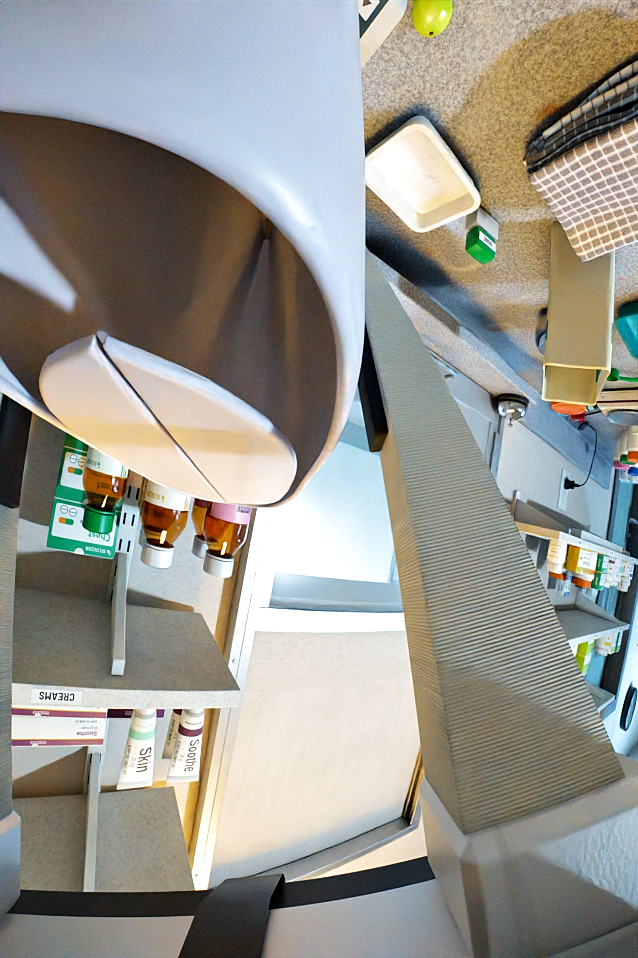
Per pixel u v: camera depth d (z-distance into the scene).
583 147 0.270
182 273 0.125
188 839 0.524
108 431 0.059
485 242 0.449
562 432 1.102
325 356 0.075
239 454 0.063
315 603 0.635
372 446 0.053
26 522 0.401
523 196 0.409
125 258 0.082
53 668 0.281
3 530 0.051
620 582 1.181
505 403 0.803
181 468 0.088
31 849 0.334
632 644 2.089
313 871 0.629
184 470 0.090
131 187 0.075
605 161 0.269
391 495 0.052
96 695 0.279
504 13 0.241
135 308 0.095
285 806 0.625
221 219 0.148
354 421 2.572
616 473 1.528
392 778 0.784
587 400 0.480
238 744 0.568
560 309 0.411
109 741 0.459
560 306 0.411
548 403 1.027
